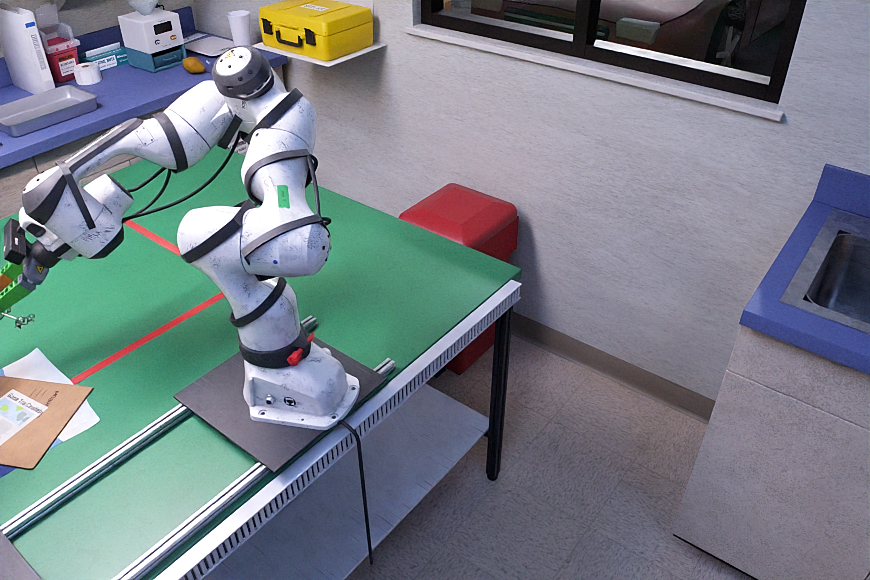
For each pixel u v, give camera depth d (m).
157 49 2.540
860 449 1.411
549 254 2.441
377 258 1.751
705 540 1.819
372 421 1.341
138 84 2.477
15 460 1.218
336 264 1.730
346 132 2.793
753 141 1.816
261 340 1.202
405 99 2.512
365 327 1.530
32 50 2.263
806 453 1.498
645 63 1.945
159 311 1.577
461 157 2.479
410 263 1.732
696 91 1.842
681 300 2.192
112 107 2.300
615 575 1.894
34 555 1.069
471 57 2.248
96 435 1.274
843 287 1.700
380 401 1.352
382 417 1.372
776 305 1.411
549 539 1.989
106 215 1.246
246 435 1.242
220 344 1.484
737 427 1.583
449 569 1.913
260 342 1.205
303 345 1.242
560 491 2.126
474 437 2.007
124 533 1.105
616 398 2.447
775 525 1.647
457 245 1.799
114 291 1.640
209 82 1.306
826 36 1.591
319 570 1.663
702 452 1.683
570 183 2.244
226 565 1.672
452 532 2.010
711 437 1.644
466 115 2.375
